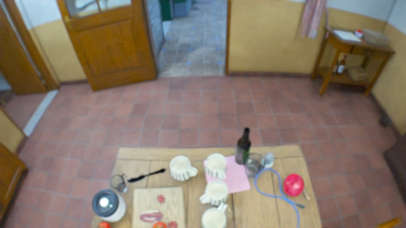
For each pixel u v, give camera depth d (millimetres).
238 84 2429
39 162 1651
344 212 1292
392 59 1782
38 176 1536
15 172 1360
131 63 2275
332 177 1528
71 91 2466
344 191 1420
